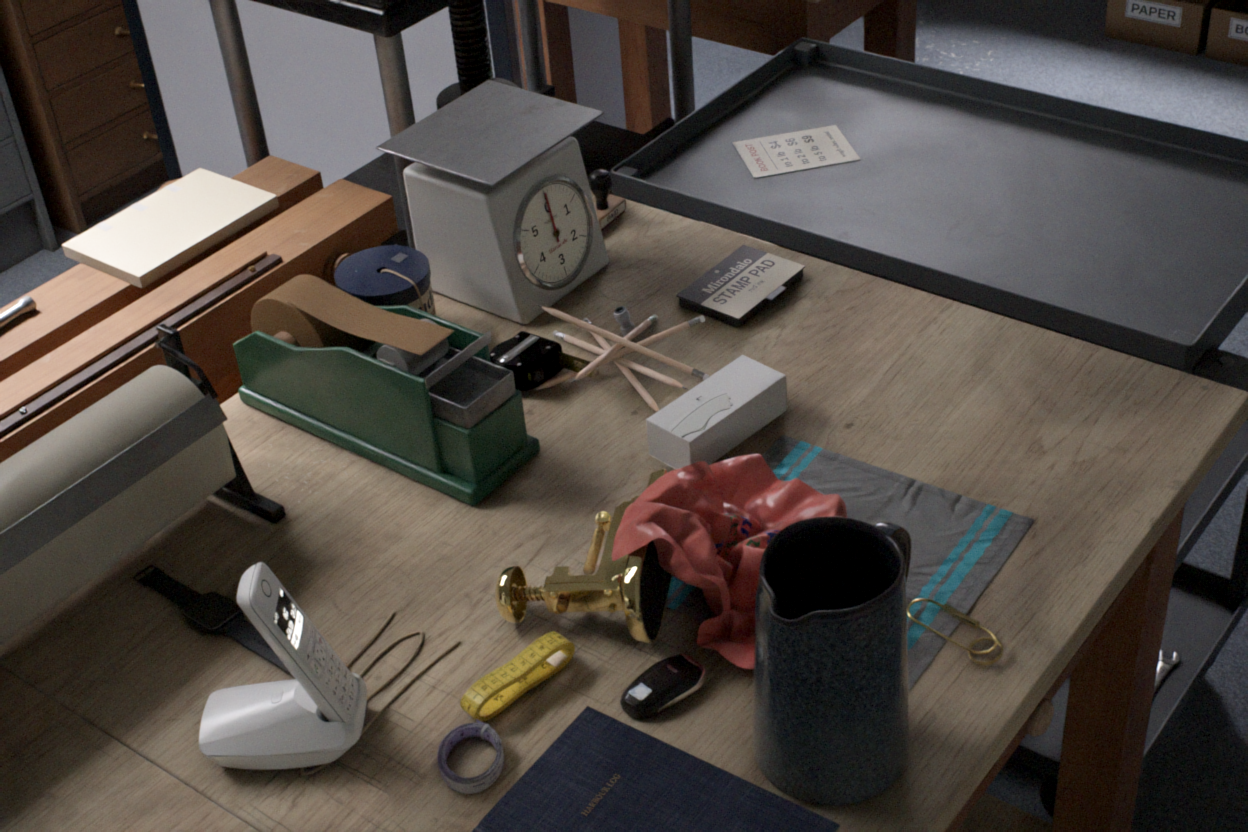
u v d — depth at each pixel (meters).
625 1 2.749
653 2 2.714
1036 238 1.964
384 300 1.705
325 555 1.506
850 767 1.215
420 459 1.566
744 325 1.754
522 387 1.672
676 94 2.596
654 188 2.071
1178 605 2.429
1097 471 1.526
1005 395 1.627
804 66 2.370
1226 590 2.436
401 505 1.556
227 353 1.931
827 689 1.171
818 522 1.211
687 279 1.833
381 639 1.415
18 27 3.493
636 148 2.576
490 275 1.767
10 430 1.728
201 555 1.518
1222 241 1.931
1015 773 2.374
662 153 2.185
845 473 1.547
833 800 1.233
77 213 3.763
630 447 1.602
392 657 1.397
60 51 3.595
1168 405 1.596
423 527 1.528
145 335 1.844
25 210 3.686
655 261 1.868
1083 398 1.614
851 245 1.926
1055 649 1.352
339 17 2.012
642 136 2.606
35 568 1.369
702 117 2.235
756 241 1.887
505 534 1.512
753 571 1.377
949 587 1.416
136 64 3.765
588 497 1.546
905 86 2.301
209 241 1.995
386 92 2.077
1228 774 2.346
